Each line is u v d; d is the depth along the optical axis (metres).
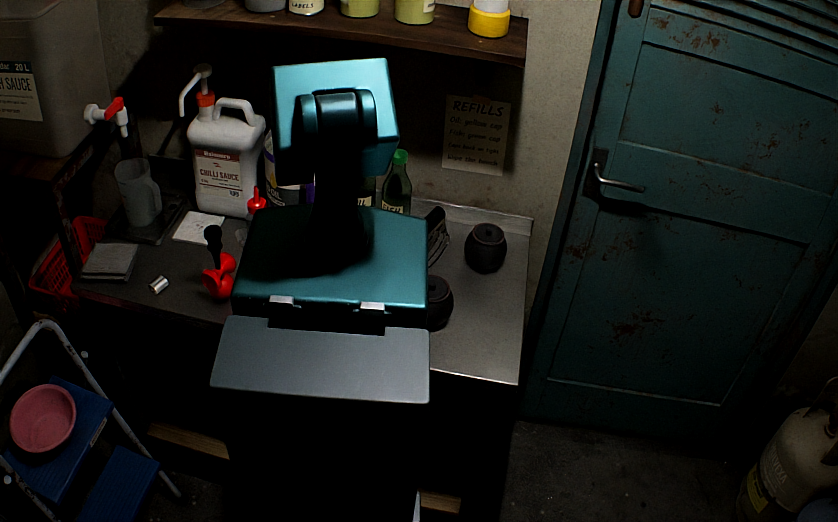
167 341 1.475
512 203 1.608
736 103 1.387
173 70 1.524
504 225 1.636
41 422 1.471
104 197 1.847
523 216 1.616
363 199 1.557
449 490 1.779
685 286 1.761
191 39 1.461
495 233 1.509
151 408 2.063
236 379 0.576
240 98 1.549
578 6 1.261
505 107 1.442
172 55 1.496
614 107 1.457
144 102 1.600
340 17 1.219
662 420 2.129
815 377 1.791
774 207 1.525
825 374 1.775
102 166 1.769
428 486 1.784
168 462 1.980
